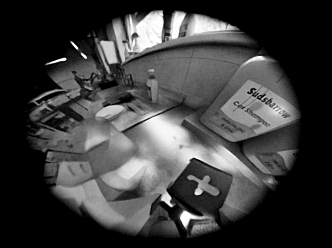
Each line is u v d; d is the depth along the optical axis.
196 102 0.305
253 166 0.086
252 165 0.089
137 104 0.351
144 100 0.388
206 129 0.185
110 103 0.317
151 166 0.144
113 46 0.291
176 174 0.131
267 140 0.065
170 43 0.118
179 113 0.303
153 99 0.331
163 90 0.405
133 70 0.484
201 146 0.191
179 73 0.244
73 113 0.840
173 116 0.284
